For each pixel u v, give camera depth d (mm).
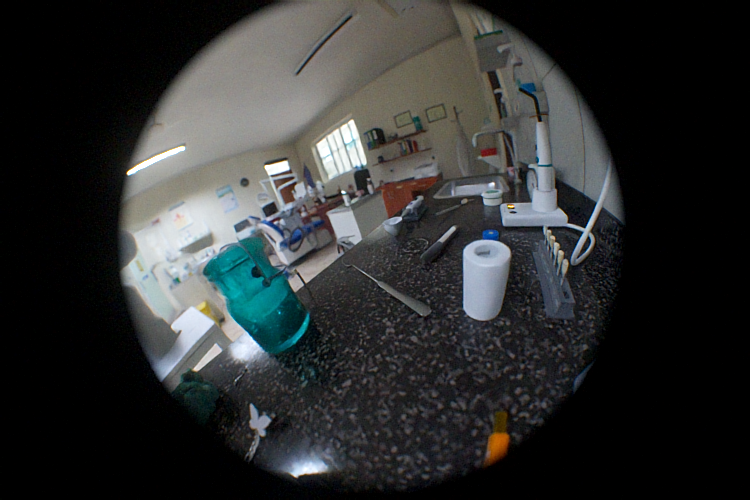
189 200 2466
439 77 1794
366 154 3328
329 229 3825
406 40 1392
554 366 66
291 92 1999
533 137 374
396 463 54
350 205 1490
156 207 1846
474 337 129
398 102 2378
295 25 785
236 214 3398
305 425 90
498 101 1108
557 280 110
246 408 101
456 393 91
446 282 212
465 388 91
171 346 227
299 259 2978
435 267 250
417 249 319
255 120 2301
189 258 2507
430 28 1137
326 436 80
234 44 660
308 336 194
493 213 347
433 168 2287
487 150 1555
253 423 80
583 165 143
